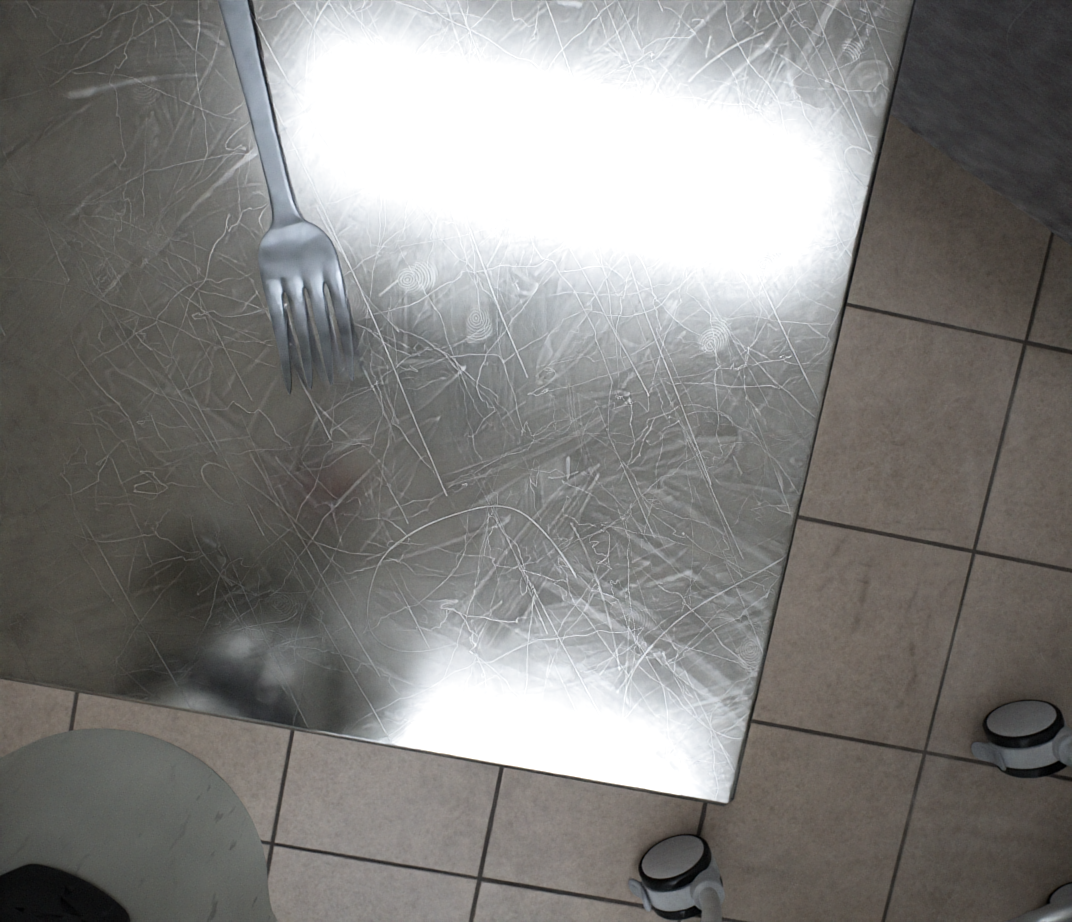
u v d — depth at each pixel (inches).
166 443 16.47
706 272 16.58
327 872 54.45
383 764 53.93
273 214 15.94
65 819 14.75
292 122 16.01
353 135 16.08
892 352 52.78
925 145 51.68
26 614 16.67
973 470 53.68
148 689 16.90
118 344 16.26
